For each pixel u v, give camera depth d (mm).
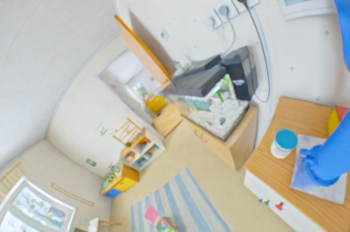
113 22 740
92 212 806
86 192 1055
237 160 507
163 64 1113
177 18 362
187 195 804
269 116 368
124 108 1510
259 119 463
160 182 1184
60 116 989
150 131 1849
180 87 390
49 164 676
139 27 688
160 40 687
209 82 251
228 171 740
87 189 1129
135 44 727
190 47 524
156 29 573
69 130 1143
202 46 443
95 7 341
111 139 1583
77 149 1302
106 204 1208
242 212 369
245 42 234
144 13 453
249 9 110
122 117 1554
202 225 457
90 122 1318
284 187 84
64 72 693
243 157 562
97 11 406
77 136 1252
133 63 3013
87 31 547
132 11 487
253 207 341
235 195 521
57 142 1033
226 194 581
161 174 1303
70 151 1227
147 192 1150
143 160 1695
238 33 225
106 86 1264
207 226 428
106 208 1122
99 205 1058
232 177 666
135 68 3775
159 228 553
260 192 238
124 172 1354
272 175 130
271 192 132
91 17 420
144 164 1694
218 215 465
